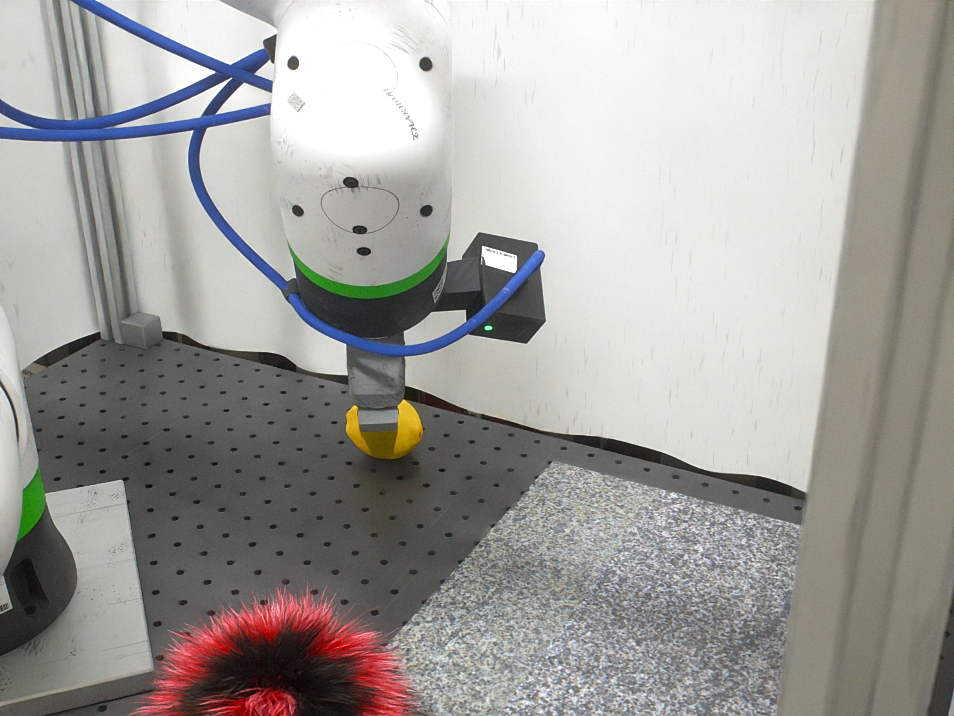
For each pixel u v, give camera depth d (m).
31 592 0.777
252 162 1.089
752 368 0.925
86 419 1.060
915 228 0.217
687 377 0.952
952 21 0.200
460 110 0.949
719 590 0.825
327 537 0.892
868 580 0.251
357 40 0.636
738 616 0.799
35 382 1.126
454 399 1.075
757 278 0.893
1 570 0.569
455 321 1.038
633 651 0.768
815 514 0.243
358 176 0.620
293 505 0.931
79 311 1.204
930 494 0.229
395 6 0.655
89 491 0.919
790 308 0.893
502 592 0.825
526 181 0.947
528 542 0.879
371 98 0.617
